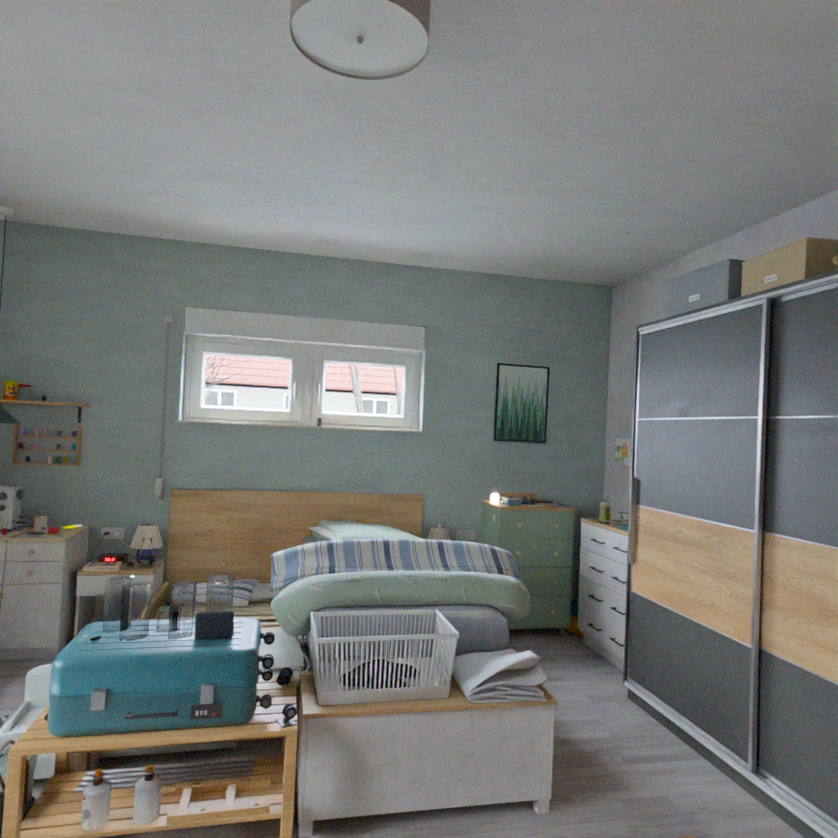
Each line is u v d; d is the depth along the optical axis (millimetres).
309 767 2366
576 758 3029
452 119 2663
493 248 4458
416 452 5005
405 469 4985
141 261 4563
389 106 2581
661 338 3559
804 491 2605
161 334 4590
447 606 3051
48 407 4427
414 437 5002
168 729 2191
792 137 2712
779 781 2675
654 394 3599
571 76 2316
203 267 4656
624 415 5099
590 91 2410
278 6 2010
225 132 2882
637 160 2978
